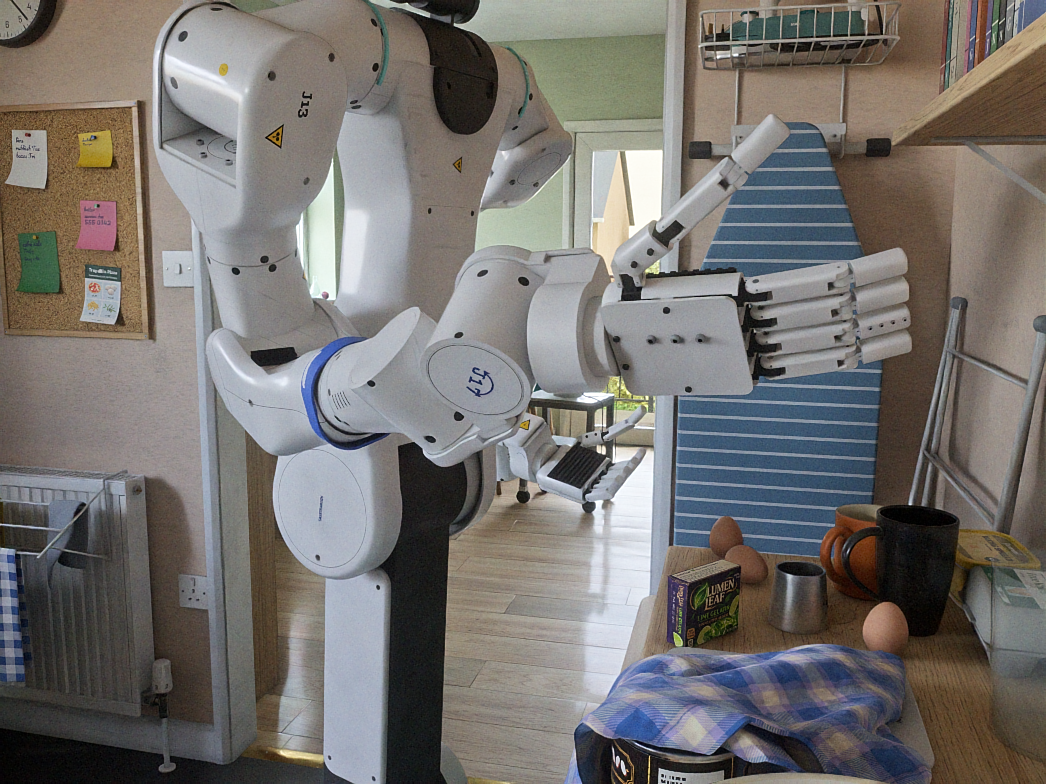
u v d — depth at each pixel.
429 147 0.902
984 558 1.029
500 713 2.595
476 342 0.570
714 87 1.834
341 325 0.885
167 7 2.090
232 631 2.308
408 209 0.912
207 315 2.162
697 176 1.866
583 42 5.858
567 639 3.092
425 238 0.926
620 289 0.551
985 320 1.498
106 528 2.192
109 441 2.290
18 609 2.011
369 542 0.923
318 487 0.952
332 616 1.041
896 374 1.829
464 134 0.934
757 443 1.799
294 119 0.748
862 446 1.753
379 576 0.994
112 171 2.168
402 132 0.875
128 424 2.269
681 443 1.834
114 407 2.272
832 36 1.556
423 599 1.041
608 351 0.568
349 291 0.967
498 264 0.618
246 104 0.714
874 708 0.677
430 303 0.954
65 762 2.324
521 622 3.231
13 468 2.291
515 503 4.740
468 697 2.687
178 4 2.082
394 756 1.036
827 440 1.766
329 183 5.890
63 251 2.231
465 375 0.597
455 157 0.940
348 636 1.031
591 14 5.273
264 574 2.662
